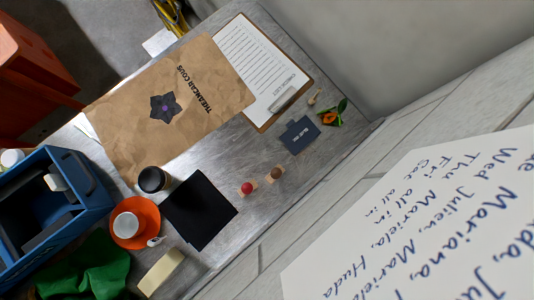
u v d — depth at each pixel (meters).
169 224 0.724
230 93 0.788
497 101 0.259
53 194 0.723
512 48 0.376
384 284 0.152
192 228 0.719
